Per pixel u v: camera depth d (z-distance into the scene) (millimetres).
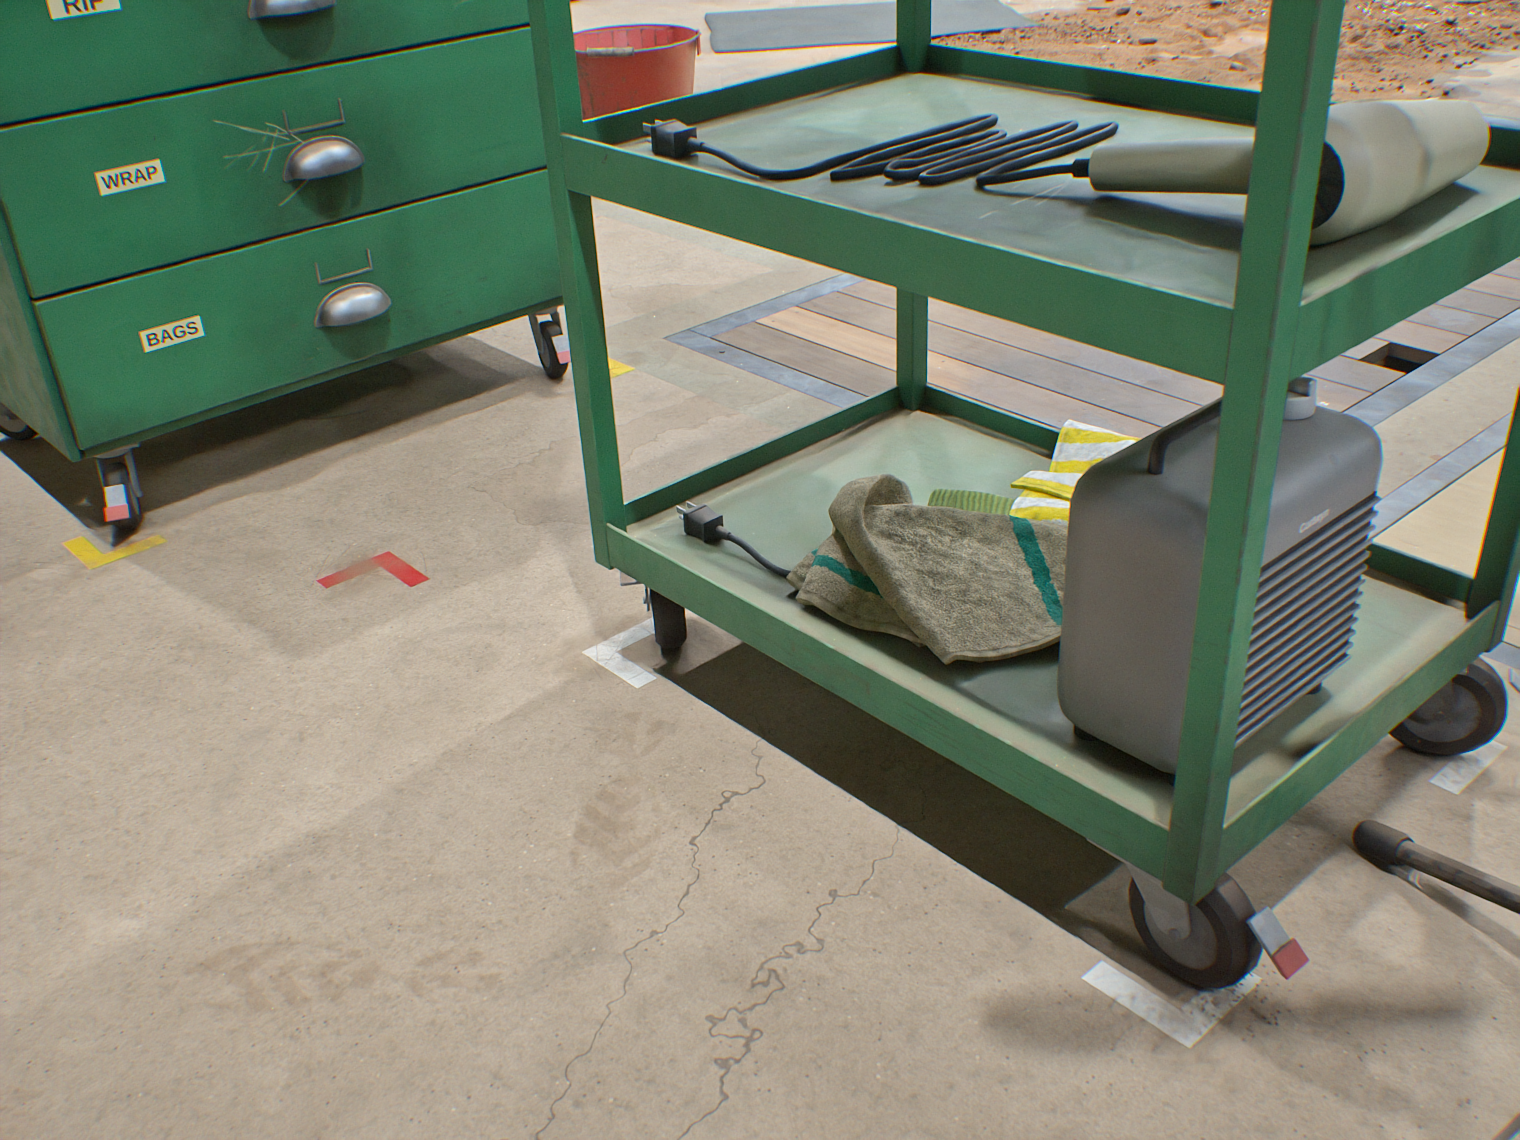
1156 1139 926
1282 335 759
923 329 1553
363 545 1663
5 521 1761
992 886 1131
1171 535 919
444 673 1427
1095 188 1025
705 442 1854
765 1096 970
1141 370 1980
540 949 1097
